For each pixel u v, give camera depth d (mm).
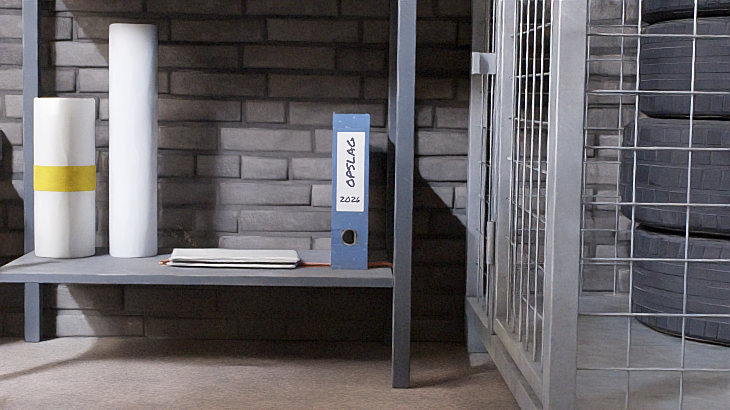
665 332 2504
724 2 2350
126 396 2447
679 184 2412
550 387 1800
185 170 2983
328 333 3023
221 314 3018
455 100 2987
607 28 2975
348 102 2982
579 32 1758
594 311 2781
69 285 3007
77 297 3004
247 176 2987
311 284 2537
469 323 2905
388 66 2976
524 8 2966
